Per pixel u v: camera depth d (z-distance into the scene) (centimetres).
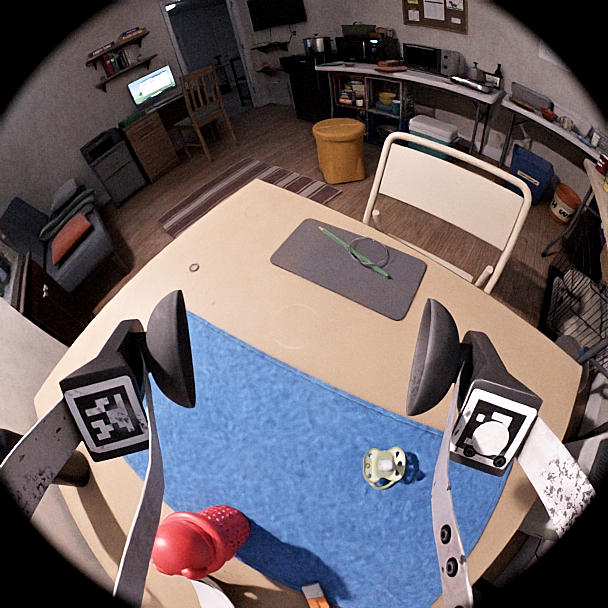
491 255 124.9
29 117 104.8
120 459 29.9
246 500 26.0
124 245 180.8
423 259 42.4
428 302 8.6
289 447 29.5
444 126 153.8
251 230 52.2
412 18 119.2
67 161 174.5
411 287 39.4
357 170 167.2
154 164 220.7
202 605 15.4
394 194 65.4
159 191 218.7
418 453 26.4
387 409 30.7
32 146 127.8
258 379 35.1
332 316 39.2
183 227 174.5
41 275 88.4
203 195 194.0
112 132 172.3
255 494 26.4
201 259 50.1
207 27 327.8
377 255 43.8
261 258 47.6
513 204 45.8
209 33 343.3
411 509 22.5
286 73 265.7
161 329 6.5
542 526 27.7
